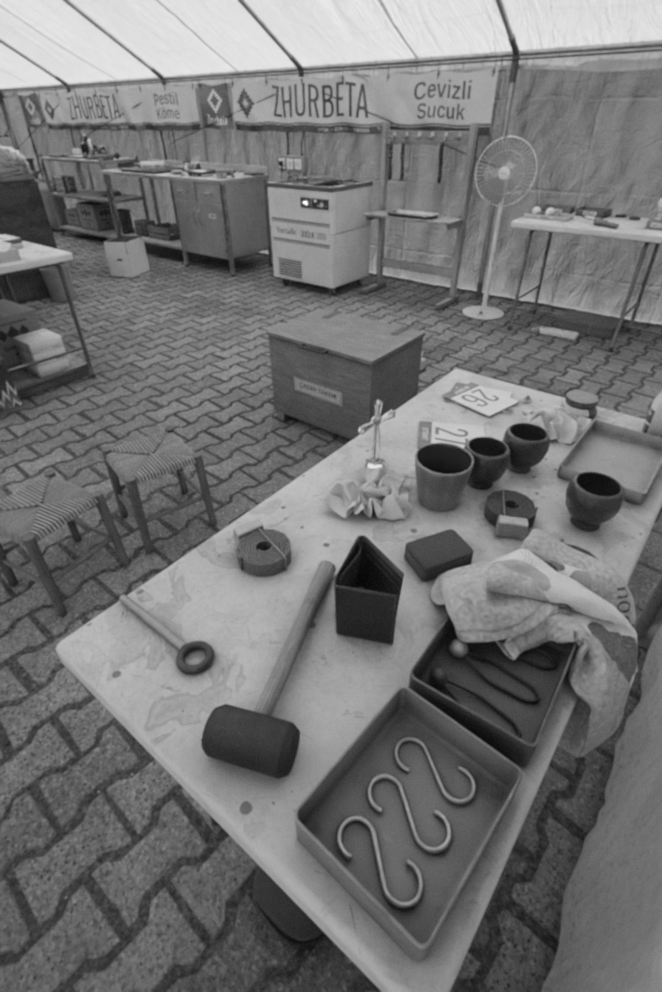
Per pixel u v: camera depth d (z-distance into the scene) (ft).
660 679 3.591
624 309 10.952
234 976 3.232
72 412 9.397
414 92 13.322
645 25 9.929
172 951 3.332
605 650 2.214
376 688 2.164
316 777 1.876
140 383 10.384
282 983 3.207
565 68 11.371
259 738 1.810
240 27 14.090
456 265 13.899
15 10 16.539
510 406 4.212
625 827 2.730
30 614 5.608
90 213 21.542
